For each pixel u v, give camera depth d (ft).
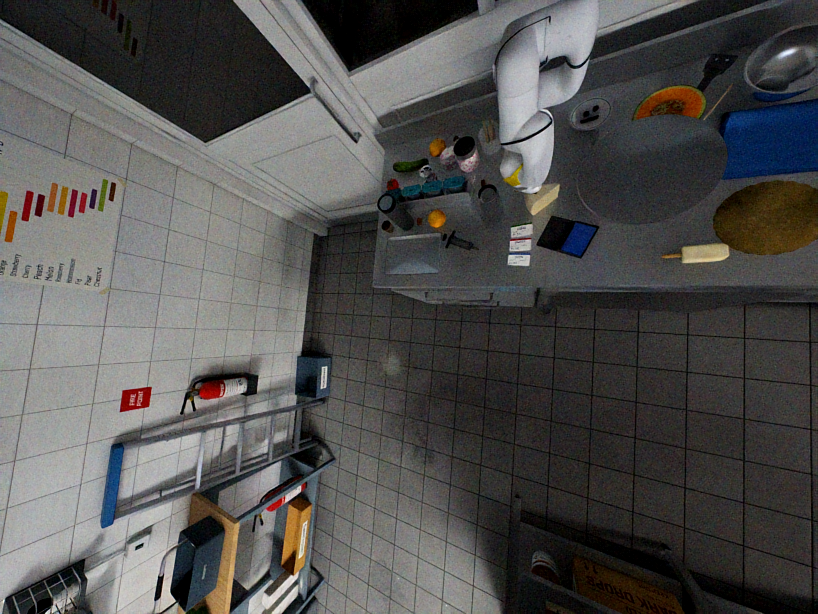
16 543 3.604
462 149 3.258
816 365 3.753
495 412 5.646
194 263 5.352
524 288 3.237
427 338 6.517
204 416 5.659
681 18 2.510
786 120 2.121
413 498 6.311
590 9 1.514
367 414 7.116
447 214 3.428
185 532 4.712
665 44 2.320
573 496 4.898
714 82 2.358
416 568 6.126
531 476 5.235
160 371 4.937
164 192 4.862
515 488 5.344
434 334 6.442
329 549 7.286
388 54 3.080
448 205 3.419
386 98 3.650
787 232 2.075
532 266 2.907
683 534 4.204
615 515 4.602
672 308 3.674
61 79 3.590
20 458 3.600
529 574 3.675
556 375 5.195
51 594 3.631
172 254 5.016
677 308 3.638
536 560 4.290
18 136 3.466
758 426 3.949
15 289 3.501
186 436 5.373
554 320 5.296
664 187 2.149
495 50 2.923
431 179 3.482
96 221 4.120
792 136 2.103
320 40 2.929
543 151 1.927
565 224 2.787
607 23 2.596
